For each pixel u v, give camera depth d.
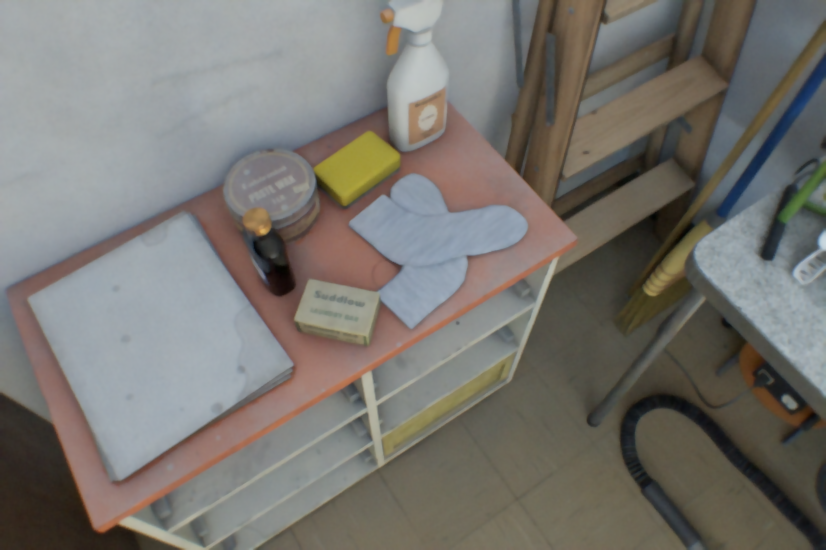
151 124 0.782
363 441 1.118
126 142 0.780
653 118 1.183
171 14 0.688
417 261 0.844
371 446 1.196
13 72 0.633
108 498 0.700
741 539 1.365
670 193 1.472
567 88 0.984
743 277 0.843
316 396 0.765
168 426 0.731
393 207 0.893
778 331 0.802
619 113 1.179
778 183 1.377
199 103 0.801
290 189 0.844
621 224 1.426
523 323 1.138
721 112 1.417
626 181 1.824
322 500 1.245
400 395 1.162
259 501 1.064
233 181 0.850
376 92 0.979
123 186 0.829
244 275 0.849
